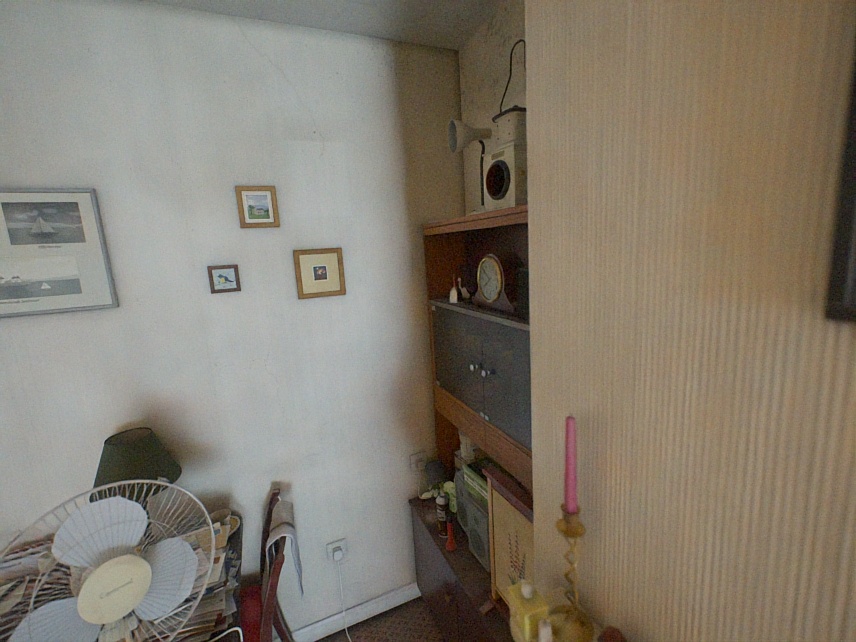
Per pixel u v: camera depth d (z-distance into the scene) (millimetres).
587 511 710
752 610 471
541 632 654
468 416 1635
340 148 1664
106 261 1390
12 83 1253
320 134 1626
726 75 427
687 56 461
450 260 1895
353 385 1827
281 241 1622
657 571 588
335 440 1829
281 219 1611
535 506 859
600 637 626
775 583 444
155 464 1365
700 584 527
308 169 1626
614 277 593
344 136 1664
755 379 437
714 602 513
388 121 1728
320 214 1668
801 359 397
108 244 1401
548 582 850
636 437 592
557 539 801
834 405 378
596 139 592
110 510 890
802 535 415
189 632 1139
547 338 752
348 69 1635
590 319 647
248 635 1442
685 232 487
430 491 1963
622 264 577
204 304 1543
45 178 1313
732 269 444
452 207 1903
